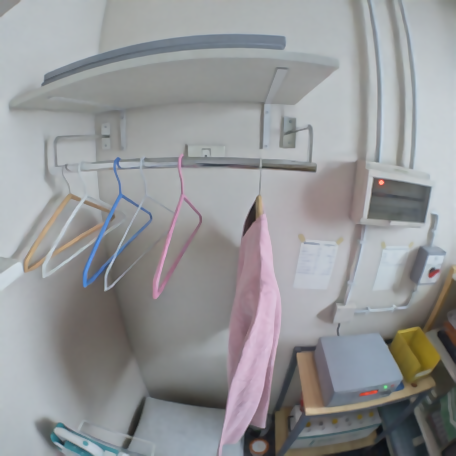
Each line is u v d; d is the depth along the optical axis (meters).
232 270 0.897
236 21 0.586
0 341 0.351
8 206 0.414
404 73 0.567
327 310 0.926
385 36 0.525
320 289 0.893
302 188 0.767
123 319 1.056
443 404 0.517
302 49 0.602
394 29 0.503
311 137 0.450
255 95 0.581
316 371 0.836
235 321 0.435
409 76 0.567
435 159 0.659
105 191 0.835
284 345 1.014
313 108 0.671
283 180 0.764
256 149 0.738
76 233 0.716
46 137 0.518
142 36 0.621
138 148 0.769
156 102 0.662
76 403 0.599
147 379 1.229
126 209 0.852
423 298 0.870
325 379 0.716
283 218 0.809
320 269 0.860
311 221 0.803
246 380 0.387
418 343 0.802
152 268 0.930
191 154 0.754
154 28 0.608
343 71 0.611
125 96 0.532
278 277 0.890
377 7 0.477
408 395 0.614
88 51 0.588
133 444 0.817
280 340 1.004
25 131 0.432
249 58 0.307
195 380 1.174
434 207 0.723
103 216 0.872
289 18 0.562
